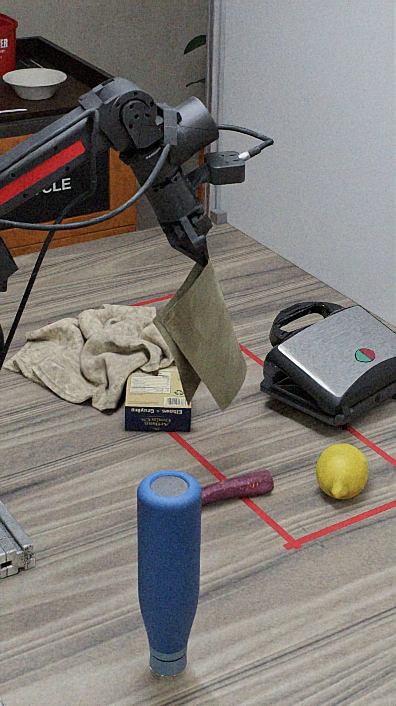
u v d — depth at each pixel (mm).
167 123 1411
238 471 1742
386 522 1638
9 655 1393
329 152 2211
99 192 2773
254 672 1376
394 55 1987
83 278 2328
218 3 2381
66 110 2640
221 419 1870
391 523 1636
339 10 2084
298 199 2337
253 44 2342
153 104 1395
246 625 1447
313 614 1467
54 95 2768
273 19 2263
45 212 2723
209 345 1598
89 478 1719
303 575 1533
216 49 2424
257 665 1386
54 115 2643
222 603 1482
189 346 1583
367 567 1550
